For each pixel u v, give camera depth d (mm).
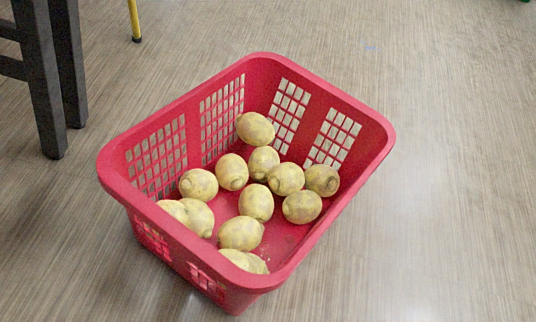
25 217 916
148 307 849
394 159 1245
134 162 843
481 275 1051
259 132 1055
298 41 1524
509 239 1140
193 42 1404
